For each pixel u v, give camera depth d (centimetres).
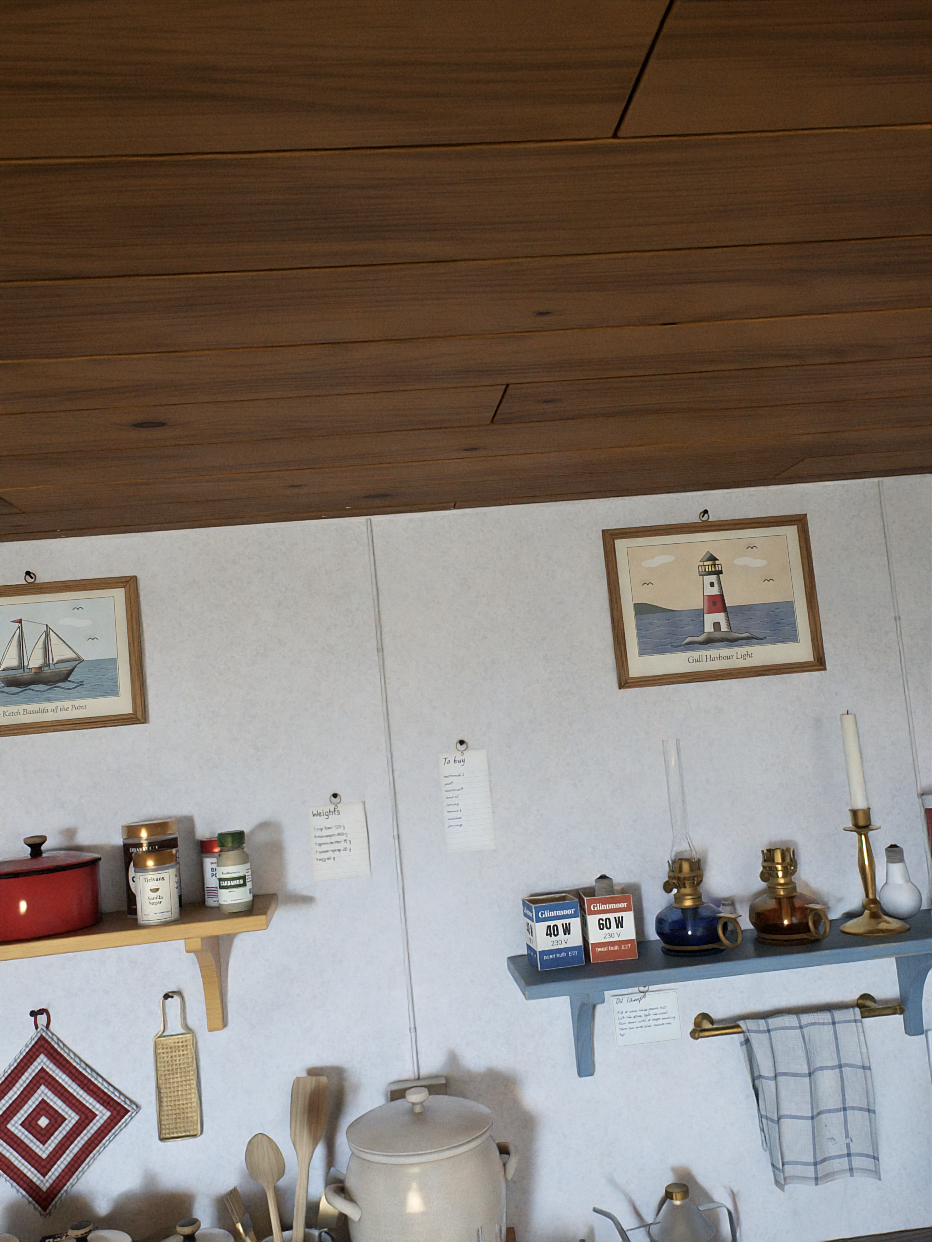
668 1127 167.5
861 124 65.2
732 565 175.4
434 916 166.7
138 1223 158.7
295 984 163.7
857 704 176.2
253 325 87.4
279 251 74.5
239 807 165.3
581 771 170.9
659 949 162.3
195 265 75.5
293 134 60.3
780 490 178.2
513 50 54.6
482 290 84.6
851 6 53.8
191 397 104.0
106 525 160.0
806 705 175.4
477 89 57.6
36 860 147.7
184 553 168.1
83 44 51.2
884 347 109.1
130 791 163.9
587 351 101.4
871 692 176.7
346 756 167.6
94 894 151.2
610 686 172.6
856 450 156.6
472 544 172.5
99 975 161.2
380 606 170.2
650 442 139.9
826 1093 164.7
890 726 176.5
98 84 54.3
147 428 113.0
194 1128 159.8
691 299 90.8
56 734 163.7
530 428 127.3
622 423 129.0
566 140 64.0
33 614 164.1
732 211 75.0
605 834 170.4
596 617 173.4
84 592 165.1
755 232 78.8
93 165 61.6
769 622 174.9
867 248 83.8
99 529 161.9
